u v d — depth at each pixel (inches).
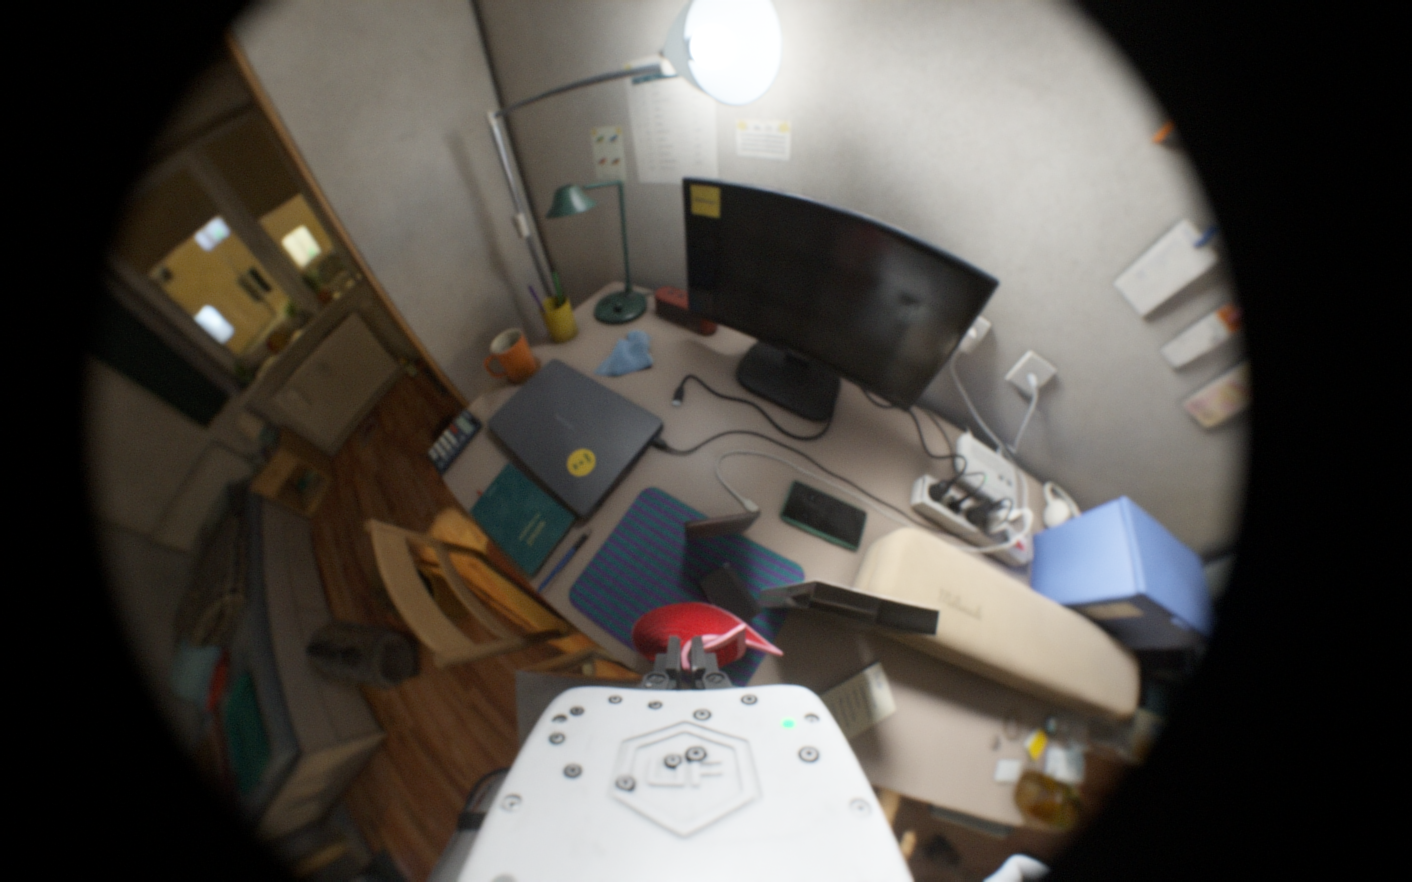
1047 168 4.68
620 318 28.37
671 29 6.84
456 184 22.00
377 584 30.31
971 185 8.50
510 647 15.87
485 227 28.29
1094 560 6.07
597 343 27.67
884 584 11.12
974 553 13.34
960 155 7.78
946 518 14.38
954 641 8.29
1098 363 7.32
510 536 17.37
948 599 9.50
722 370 24.54
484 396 25.32
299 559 34.61
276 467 36.18
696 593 15.40
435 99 13.99
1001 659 6.72
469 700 29.13
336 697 19.92
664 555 16.83
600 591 15.77
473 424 22.89
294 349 40.50
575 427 21.32
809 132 12.49
